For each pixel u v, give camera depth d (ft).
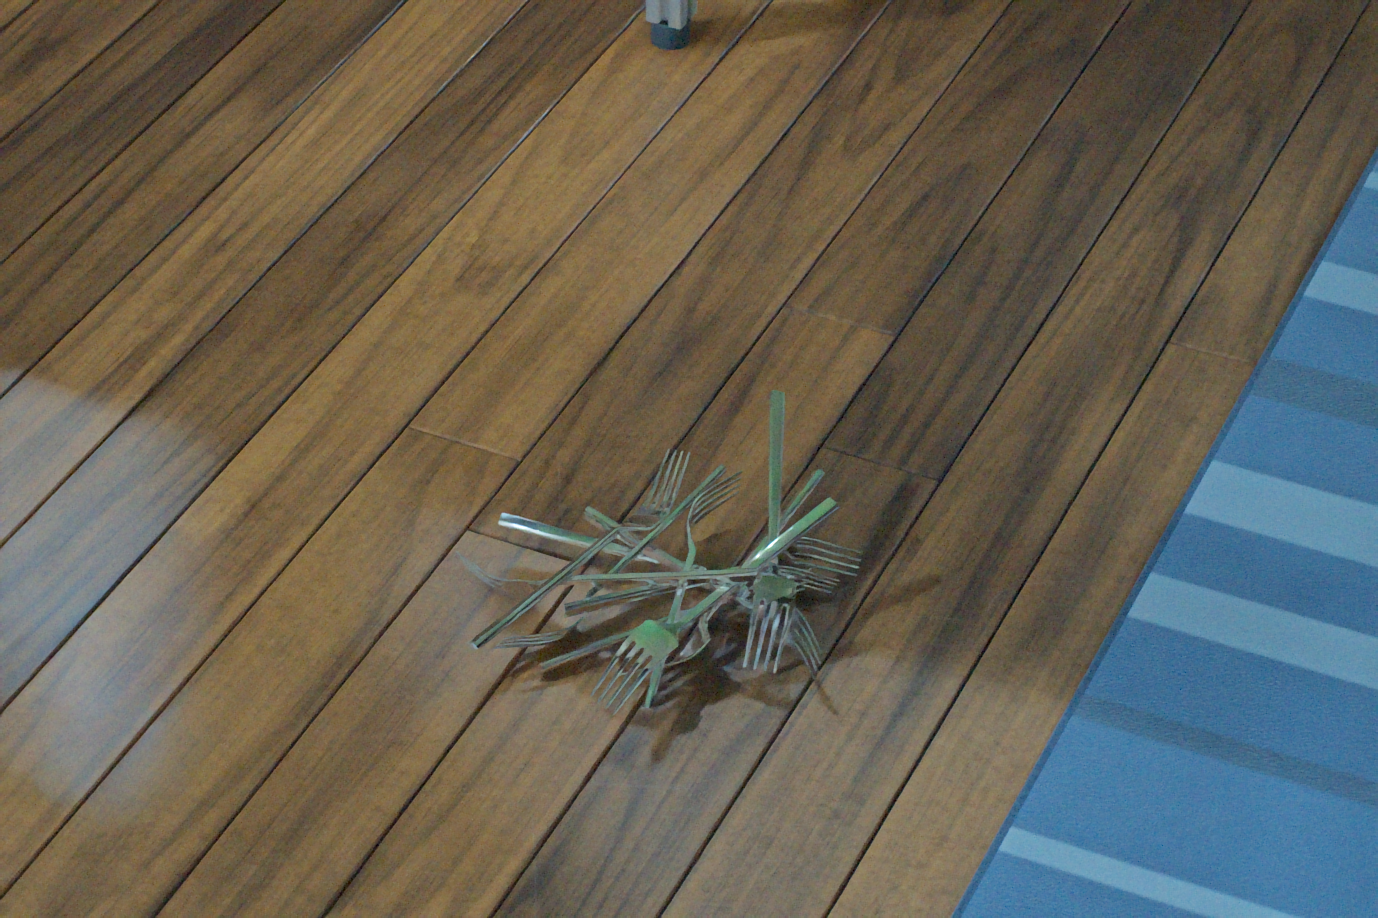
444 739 7.086
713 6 9.348
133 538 7.550
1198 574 7.536
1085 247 8.523
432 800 6.948
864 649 7.342
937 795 7.005
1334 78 9.164
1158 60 9.207
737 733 7.128
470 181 8.662
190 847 6.824
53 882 6.738
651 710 7.071
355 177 8.662
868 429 7.931
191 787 6.955
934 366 8.125
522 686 7.219
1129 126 8.952
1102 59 9.202
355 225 8.498
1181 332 8.260
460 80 9.023
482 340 8.147
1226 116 9.003
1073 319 8.287
